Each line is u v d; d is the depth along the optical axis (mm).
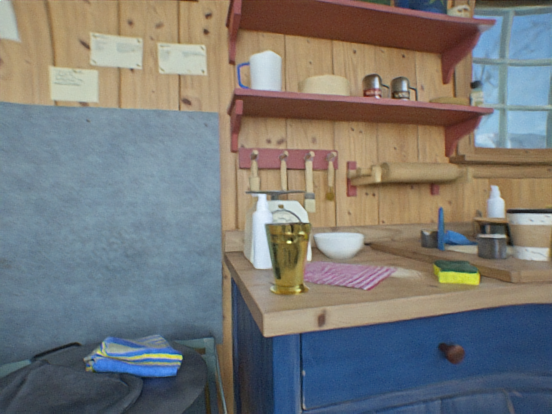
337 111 1050
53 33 961
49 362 751
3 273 894
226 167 1075
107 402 555
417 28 1087
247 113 1053
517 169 1363
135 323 977
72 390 555
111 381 582
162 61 1024
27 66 936
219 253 1038
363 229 1164
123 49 996
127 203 973
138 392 601
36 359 771
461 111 1065
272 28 1083
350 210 1185
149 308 987
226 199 1074
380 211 1220
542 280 591
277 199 894
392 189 1227
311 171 1088
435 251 838
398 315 503
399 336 541
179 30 1049
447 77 1256
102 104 983
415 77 1263
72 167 936
